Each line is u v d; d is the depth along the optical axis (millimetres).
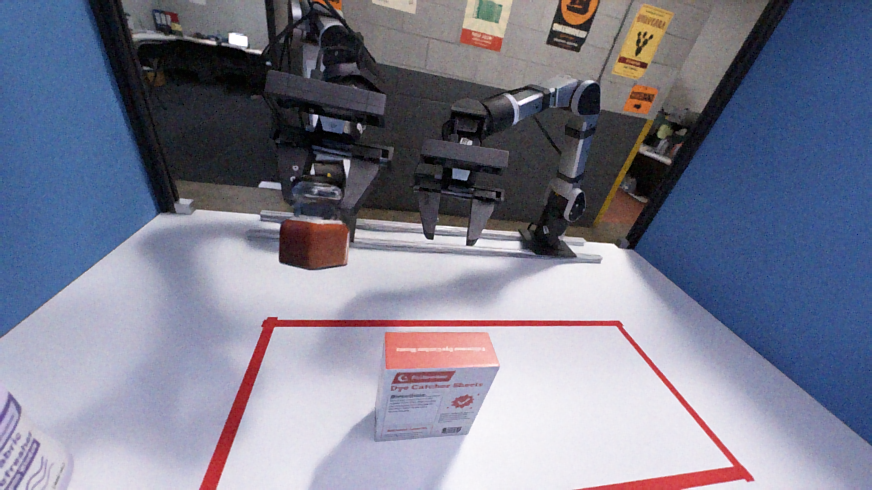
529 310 646
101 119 523
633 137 2947
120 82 548
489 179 2927
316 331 499
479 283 693
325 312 536
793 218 633
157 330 448
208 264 581
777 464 456
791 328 625
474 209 460
